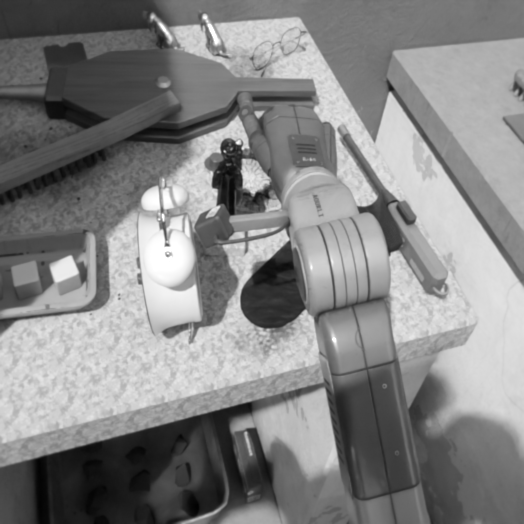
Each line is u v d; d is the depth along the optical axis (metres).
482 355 1.018
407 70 1.100
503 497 1.018
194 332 0.587
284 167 0.525
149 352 0.568
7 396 0.525
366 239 0.419
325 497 0.954
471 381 1.062
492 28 1.186
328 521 1.061
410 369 0.703
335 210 0.468
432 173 1.090
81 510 1.175
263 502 1.223
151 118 0.731
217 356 0.572
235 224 0.468
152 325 0.523
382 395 0.419
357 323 0.422
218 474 1.197
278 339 0.592
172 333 0.584
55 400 0.527
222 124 0.795
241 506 1.213
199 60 0.840
